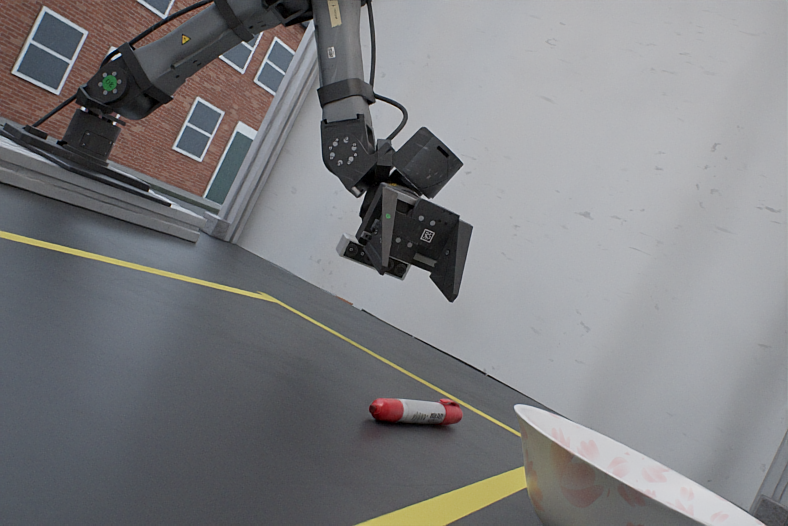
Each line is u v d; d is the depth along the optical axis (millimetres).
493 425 801
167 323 567
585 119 1314
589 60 1326
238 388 483
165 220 1117
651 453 1174
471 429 720
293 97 1455
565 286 1262
